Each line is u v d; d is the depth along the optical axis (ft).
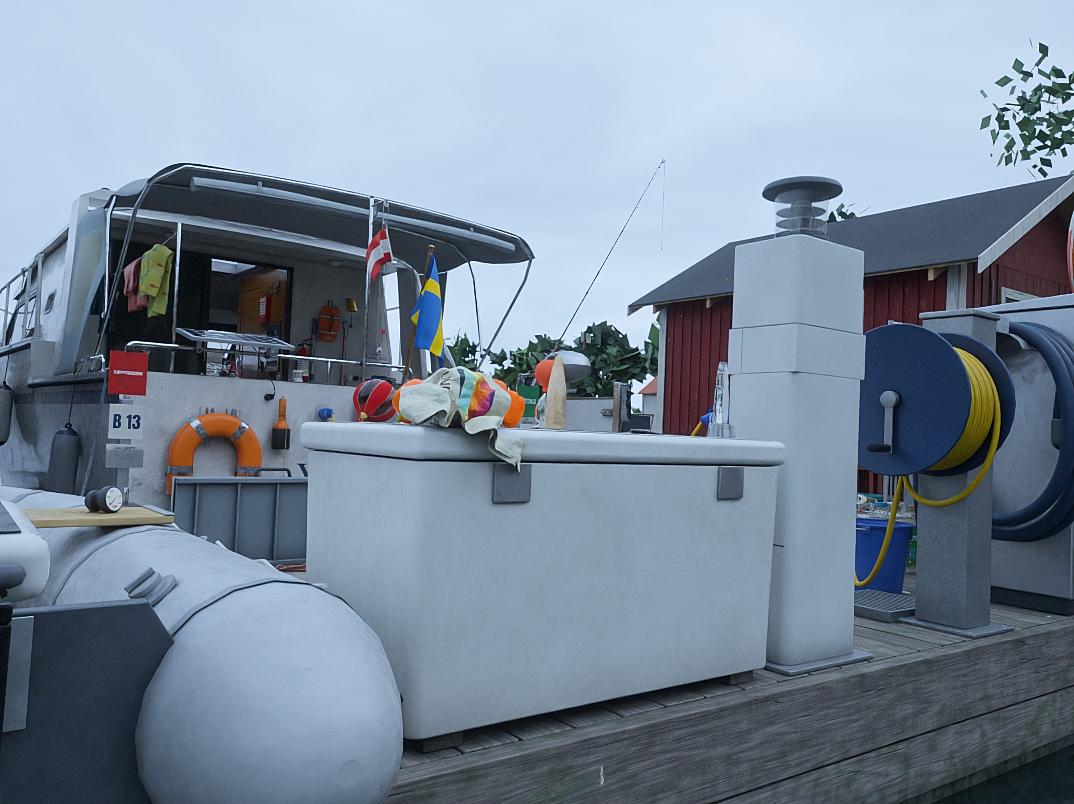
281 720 3.095
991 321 8.979
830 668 7.022
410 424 5.132
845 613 7.333
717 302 32.747
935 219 29.327
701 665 6.095
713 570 6.149
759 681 6.542
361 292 26.425
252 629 3.434
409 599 4.730
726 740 5.951
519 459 5.032
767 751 6.222
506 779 4.818
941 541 8.865
